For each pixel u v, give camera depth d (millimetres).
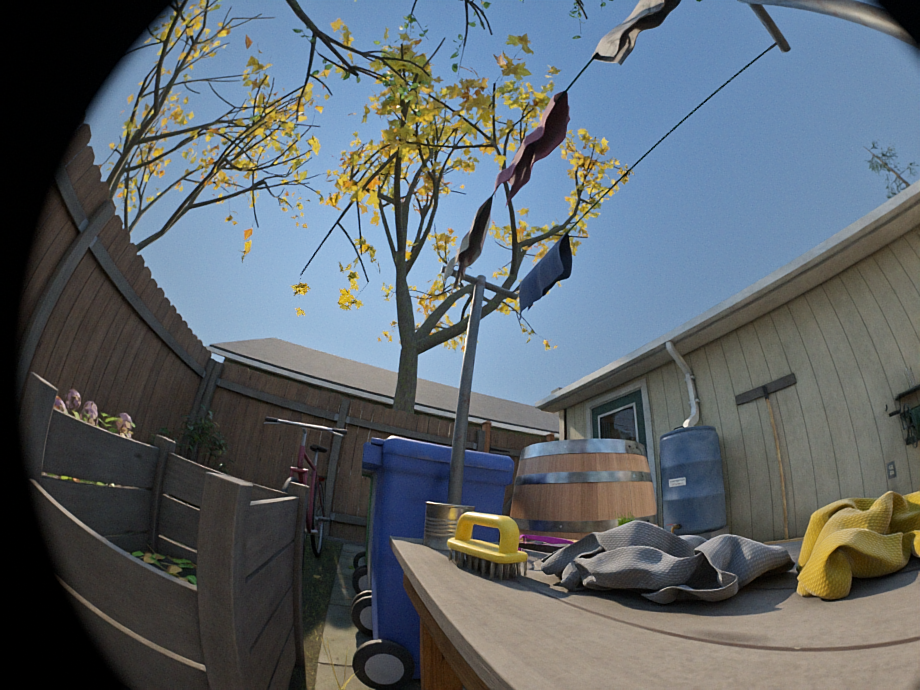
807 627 75
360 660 492
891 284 999
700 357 2720
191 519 451
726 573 158
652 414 3117
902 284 905
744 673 64
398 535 750
